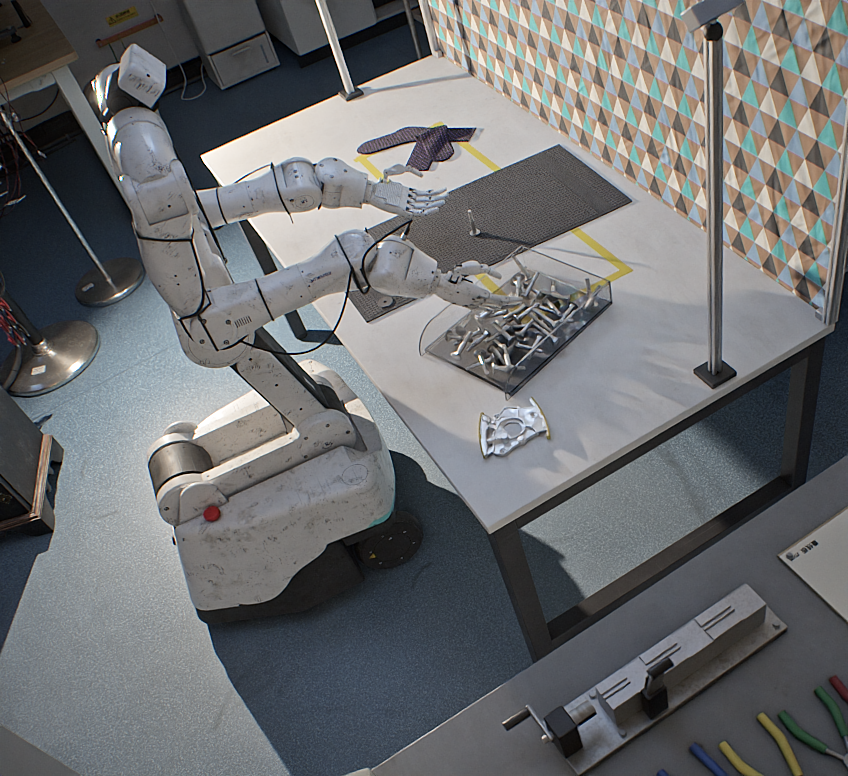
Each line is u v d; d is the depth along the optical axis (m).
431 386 1.747
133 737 2.172
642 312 1.795
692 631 1.126
